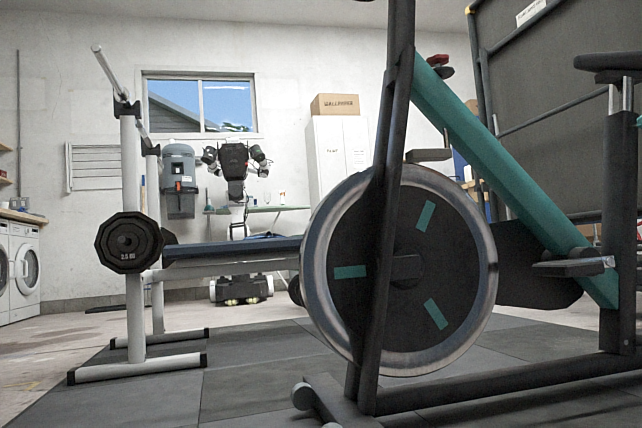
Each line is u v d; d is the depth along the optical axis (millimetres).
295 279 3053
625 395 956
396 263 879
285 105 4872
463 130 987
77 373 1424
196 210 4512
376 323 841
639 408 881
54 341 2417
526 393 1017
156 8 4480
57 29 4387
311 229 886
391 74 975
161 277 1799
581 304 2240
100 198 4305
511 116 2326
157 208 2111
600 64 1111
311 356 1553
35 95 4269
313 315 867
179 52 4655
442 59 1001
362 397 841
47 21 4373
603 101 1783
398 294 923
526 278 1081
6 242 3449
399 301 922
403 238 941
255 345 1829
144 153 2130
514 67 2283
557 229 1018
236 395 1176
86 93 4384
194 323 2688
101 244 1410
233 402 1120
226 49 4782
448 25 5314
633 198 1076
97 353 1948
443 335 935
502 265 1069
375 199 935
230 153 3755
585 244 1032
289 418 979
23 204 4093
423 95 973
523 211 1016
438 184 967
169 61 4619
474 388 922
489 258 976
